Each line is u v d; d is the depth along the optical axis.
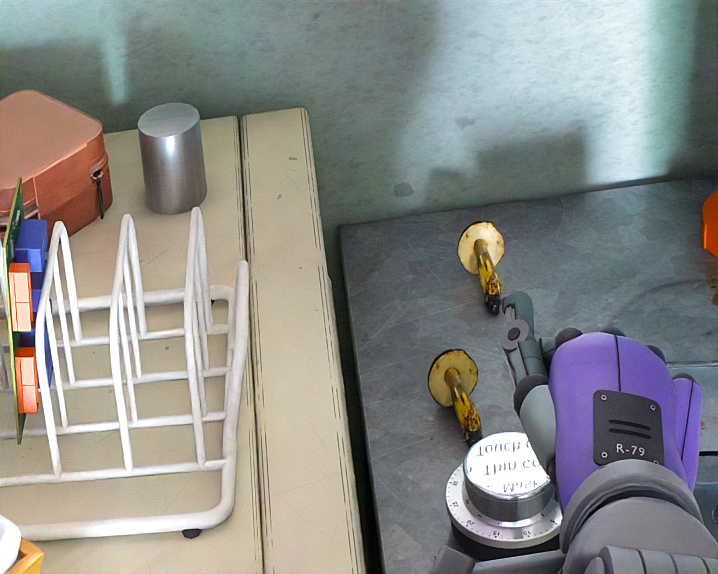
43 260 0.965
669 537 0.745
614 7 1.267
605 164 1.329
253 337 1.053
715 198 1.257
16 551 0.867
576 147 1.323
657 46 1.281
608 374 0.837
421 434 1.142
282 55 1.296
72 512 0.953
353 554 0.891
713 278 1.219
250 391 1.010
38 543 0.938
